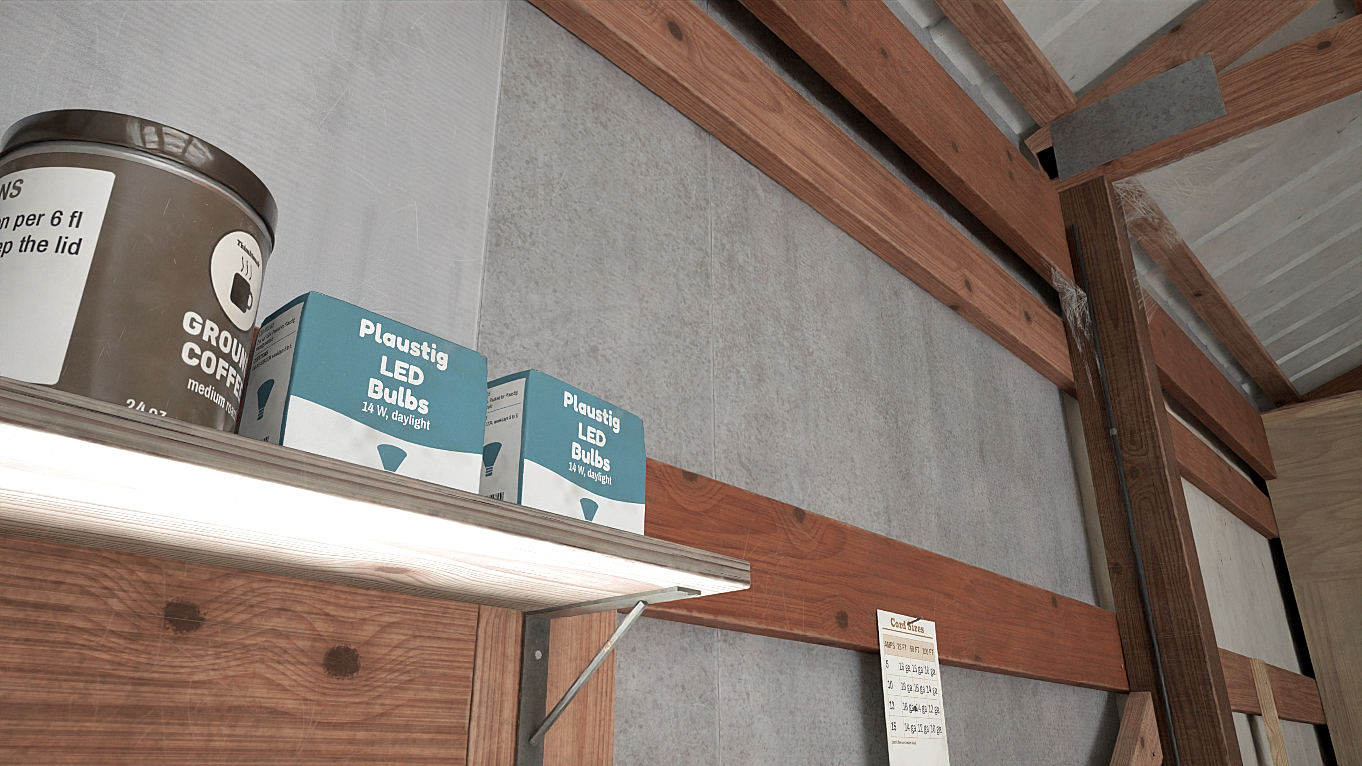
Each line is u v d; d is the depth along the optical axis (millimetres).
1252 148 2457
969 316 1628
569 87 976
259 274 474
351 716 586
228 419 440
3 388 327
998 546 1494
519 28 940
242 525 455
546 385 606
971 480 1482
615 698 804
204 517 440
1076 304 1938
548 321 862
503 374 804
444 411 544
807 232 1286
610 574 570
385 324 530
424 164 798
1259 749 2396
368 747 590
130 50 629
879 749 1087
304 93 725
